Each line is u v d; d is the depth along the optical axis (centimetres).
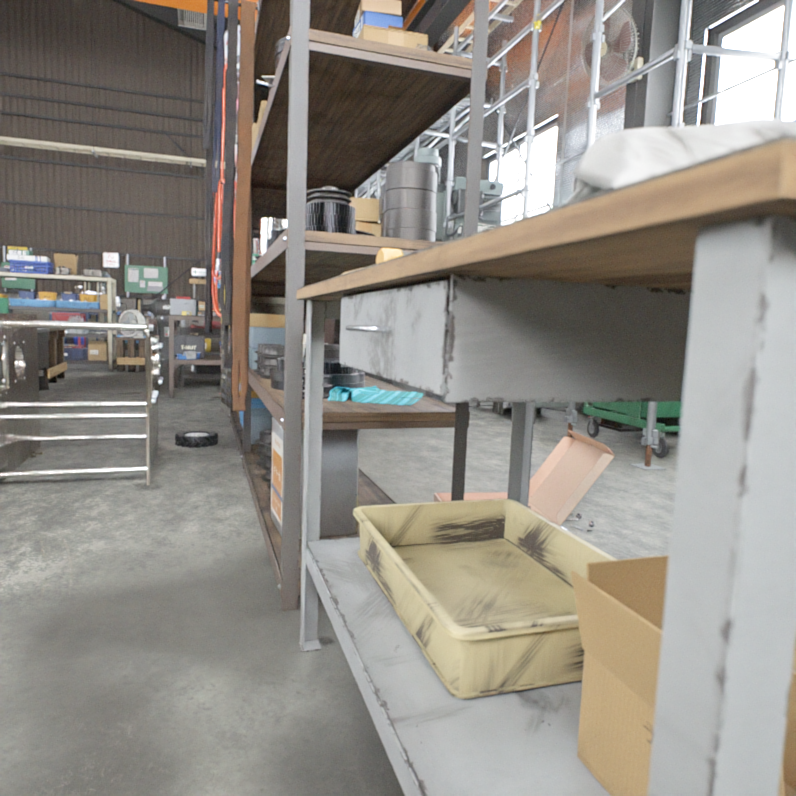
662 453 387.8
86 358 872.2
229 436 409.3
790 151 22.9
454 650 84.4
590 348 65.1
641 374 67.5
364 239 159.4
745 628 27.9
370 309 86.7
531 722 80.7
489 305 61.0
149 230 1438.0
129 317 865.2
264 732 115.5
